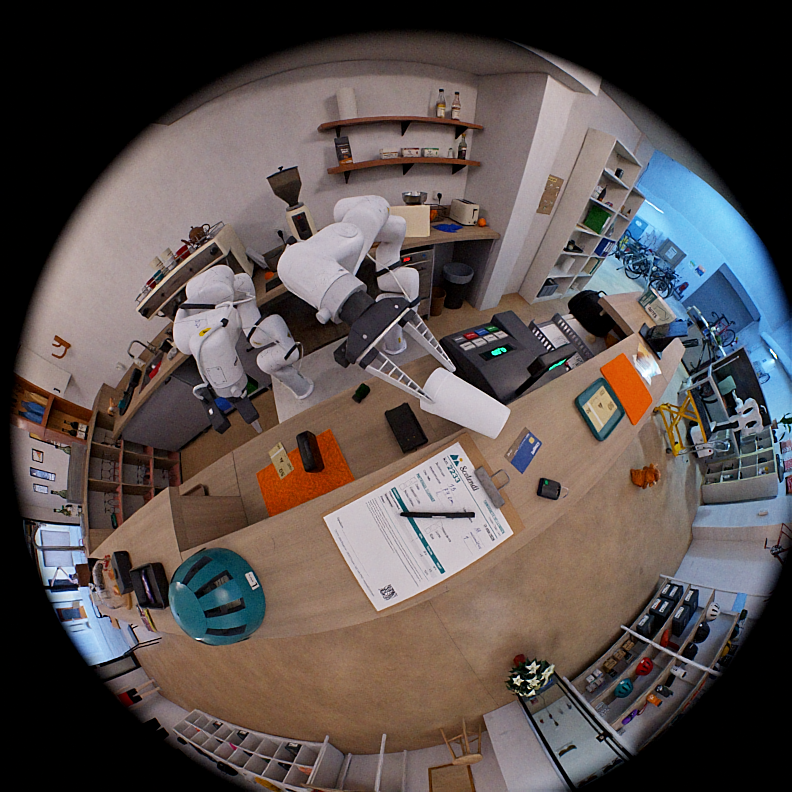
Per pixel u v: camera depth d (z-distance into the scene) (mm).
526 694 551
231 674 719
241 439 1585
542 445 349
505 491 326
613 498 1315
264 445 690
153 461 1120
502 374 544
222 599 185
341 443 687
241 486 639
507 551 293
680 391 1593
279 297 975
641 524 1188
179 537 296
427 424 701
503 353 573
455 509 317
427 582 279
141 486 890
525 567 1213
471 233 1079
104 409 596
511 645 982
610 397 373
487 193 910
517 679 670
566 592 1097
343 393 746
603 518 1270
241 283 386
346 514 318
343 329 1515
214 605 168
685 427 1473
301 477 647
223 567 232
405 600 270
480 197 987
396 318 277
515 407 374
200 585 175
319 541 306
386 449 677
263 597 259
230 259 692
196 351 188
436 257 1723
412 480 334
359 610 266
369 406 727
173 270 444
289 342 596
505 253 1277
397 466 345
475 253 1457
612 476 1381
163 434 1162
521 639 993
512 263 1411
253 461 670
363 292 234
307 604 265
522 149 429
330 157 550
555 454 342
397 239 435
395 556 295
